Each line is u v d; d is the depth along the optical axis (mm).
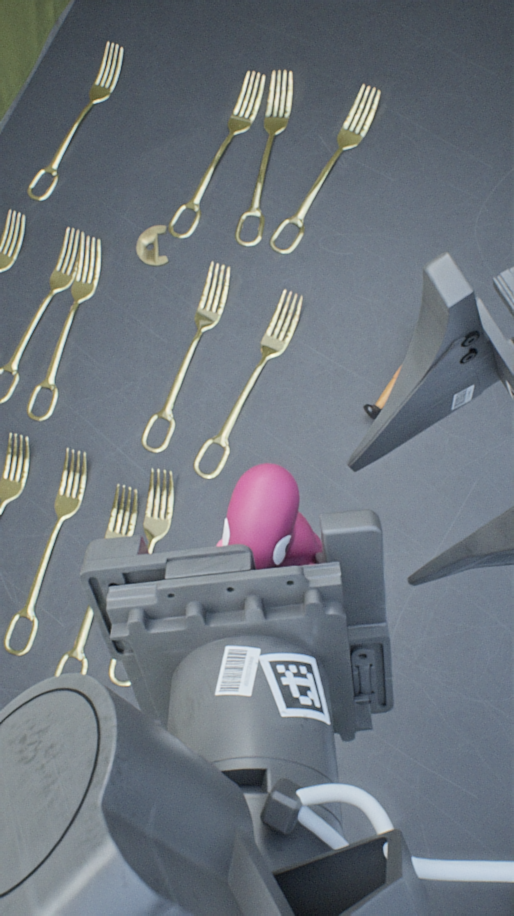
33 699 195
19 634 755
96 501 779
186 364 795
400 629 701
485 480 724
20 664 747
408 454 742
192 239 842
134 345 819
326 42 883
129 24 934
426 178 817
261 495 302
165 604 267
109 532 766
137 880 147
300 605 268
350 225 816
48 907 148
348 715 300
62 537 774
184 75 902
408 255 797
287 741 241
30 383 826
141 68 914
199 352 805
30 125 917
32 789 173
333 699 294
